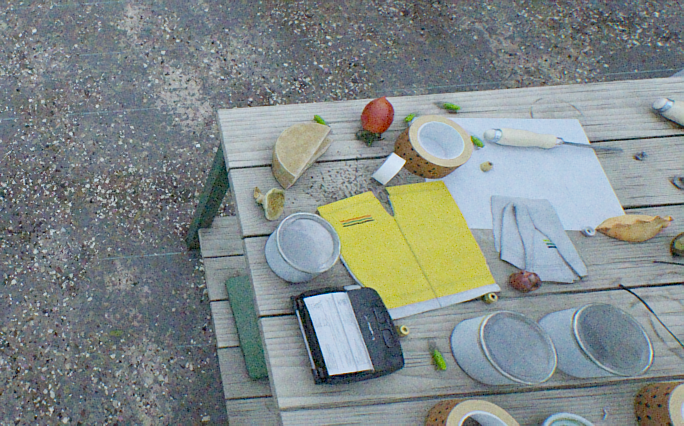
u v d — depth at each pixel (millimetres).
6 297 1514
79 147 1762
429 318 748
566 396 694
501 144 876
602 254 789
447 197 833
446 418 641
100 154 1747
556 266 765
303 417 688
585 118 911
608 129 899
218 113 933
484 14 2026
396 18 2025
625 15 2008
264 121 921
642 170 858
